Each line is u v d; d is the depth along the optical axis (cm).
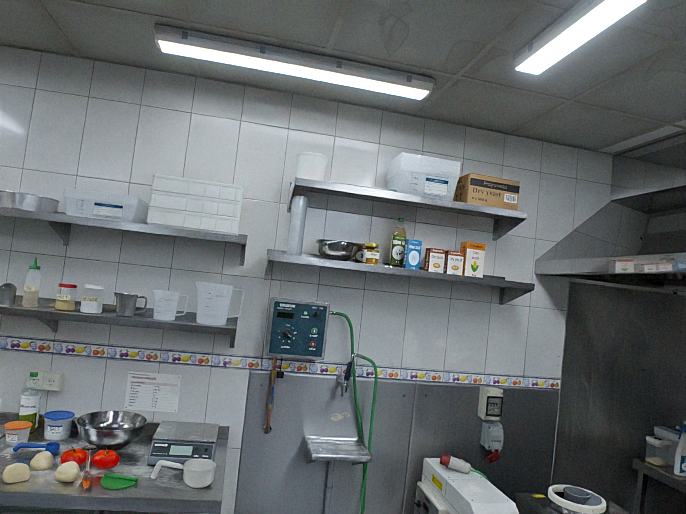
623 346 289.4
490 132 276.1
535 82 209.6
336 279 254.8
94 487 168.7
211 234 213.4
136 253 235.1
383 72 211.3
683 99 207.2
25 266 224.6
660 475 263.9
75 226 229.8
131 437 203.7
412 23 174.4
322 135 256.1
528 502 220.2
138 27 197.5
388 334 259.5
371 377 256.7
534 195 280.4
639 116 230.6
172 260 238.4
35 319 224.7
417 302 263.4
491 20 166.6
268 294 247.4
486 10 161.1
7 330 222.0
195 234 212.0
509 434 271.9
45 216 199.8
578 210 286.1
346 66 208.1
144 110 238.2
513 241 276.5
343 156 257.9
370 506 254.1
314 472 248.9
